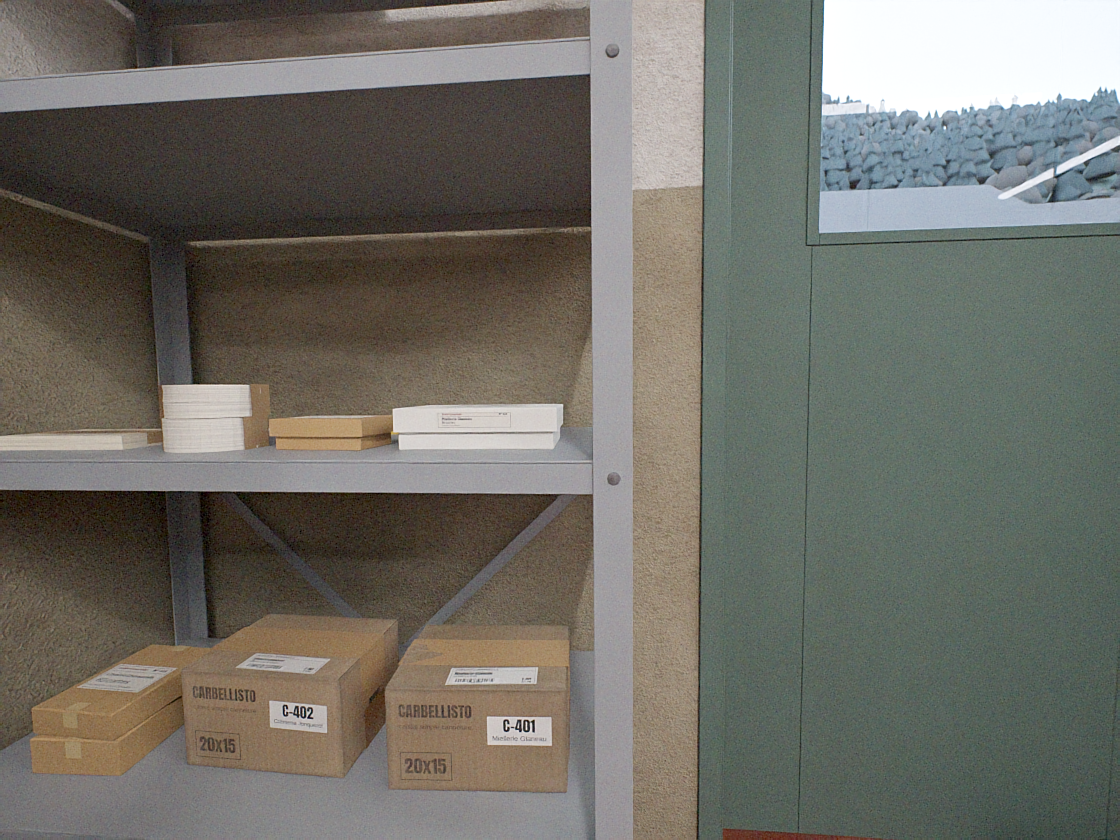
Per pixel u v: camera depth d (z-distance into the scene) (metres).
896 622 1.032
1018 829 1.040
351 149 0.599
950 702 1.034
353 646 0.641
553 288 0.858
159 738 0.639
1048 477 0.987
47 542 0.707
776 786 1.078
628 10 0.407
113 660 0.801
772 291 1.007
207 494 0.941
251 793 0.560
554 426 0.518
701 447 0.848
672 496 0.866
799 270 1.000
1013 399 0.983
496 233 0.860
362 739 0.620
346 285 0.889
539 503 0.887
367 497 0.914
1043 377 0.975
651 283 0.844
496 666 0.593
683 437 0.857
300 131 0.556
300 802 0.547
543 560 0.894
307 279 0.895
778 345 1.014
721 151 0.809
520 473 0.446
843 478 1.021
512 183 0.702
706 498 0.850
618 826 0.457
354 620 0.716
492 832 0.508
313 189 0.716
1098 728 1.012
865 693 1.047
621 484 0.435
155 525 0.876
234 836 0.506
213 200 0.753
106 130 0.550
